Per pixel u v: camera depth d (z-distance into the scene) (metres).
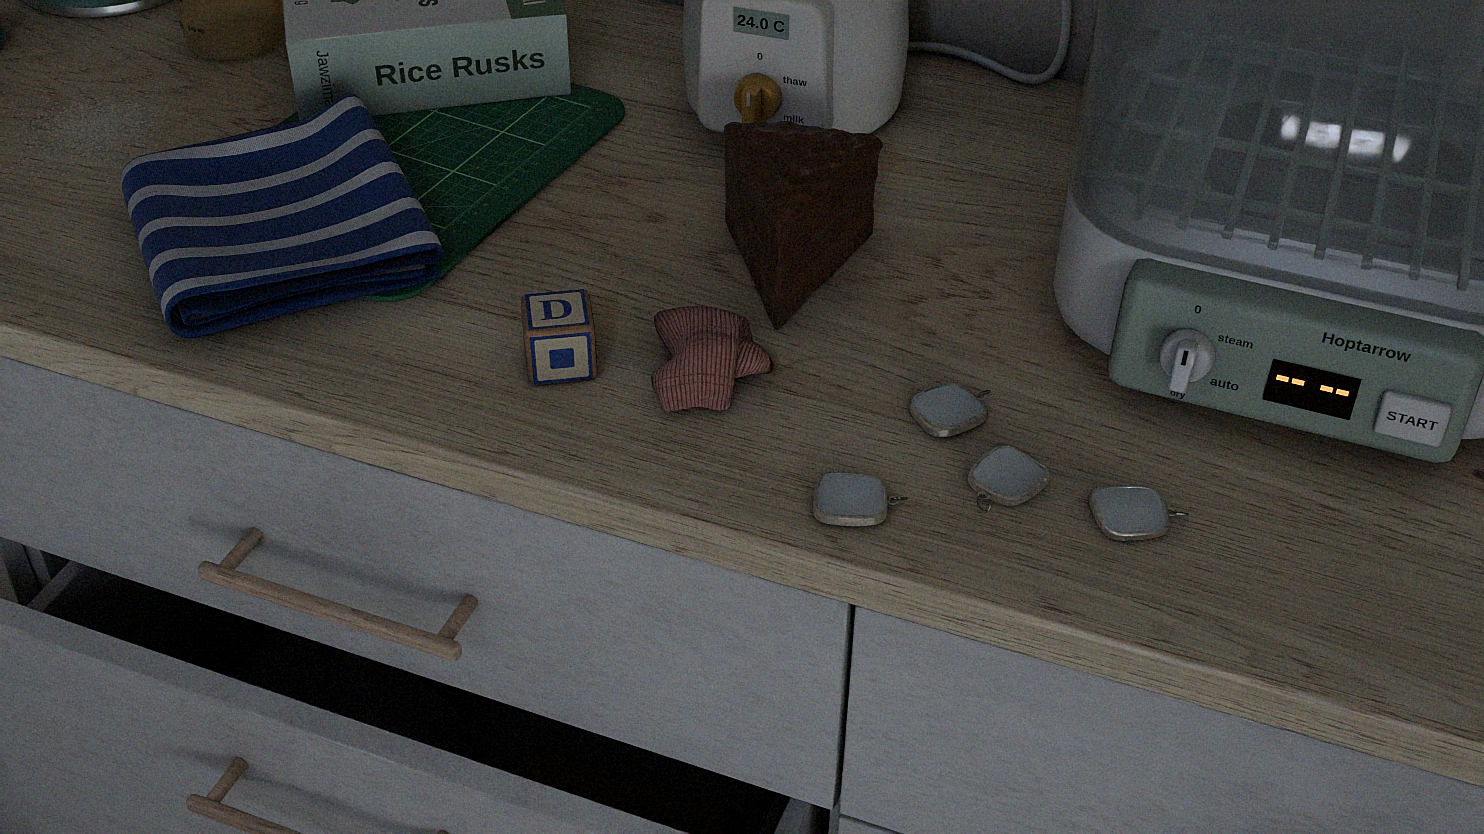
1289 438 0.814
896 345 0.867
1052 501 0.779
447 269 0.911
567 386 0.839
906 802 0.839
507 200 0.959
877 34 0.963
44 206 0.957
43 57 1.088
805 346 0.865
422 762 0.891
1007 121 1.037
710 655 0.826
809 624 0.785
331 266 0.867
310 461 0.851
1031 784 0.795
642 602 0.821
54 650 0.956
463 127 1.019
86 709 0.985
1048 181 0.986
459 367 0.850
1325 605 0.731
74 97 1.050
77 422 0.907
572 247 0.930
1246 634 0.718
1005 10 1.079
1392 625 0.722
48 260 0.917
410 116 1.028
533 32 1.016
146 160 0.937
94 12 1.125
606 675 0.867
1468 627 0.722
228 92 1.056
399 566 0.877
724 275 0.912
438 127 1.019
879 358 0.858
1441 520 0.772
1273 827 0.751
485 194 0.963
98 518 0.957
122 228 0.941
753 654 0.813
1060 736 0.767
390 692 1.162
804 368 0.852
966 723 0.786
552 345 0.823
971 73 1.082
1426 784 0.701
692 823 1.122
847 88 0.971
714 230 0.944
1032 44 1.086
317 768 0.925
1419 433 0.771
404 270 0.890
